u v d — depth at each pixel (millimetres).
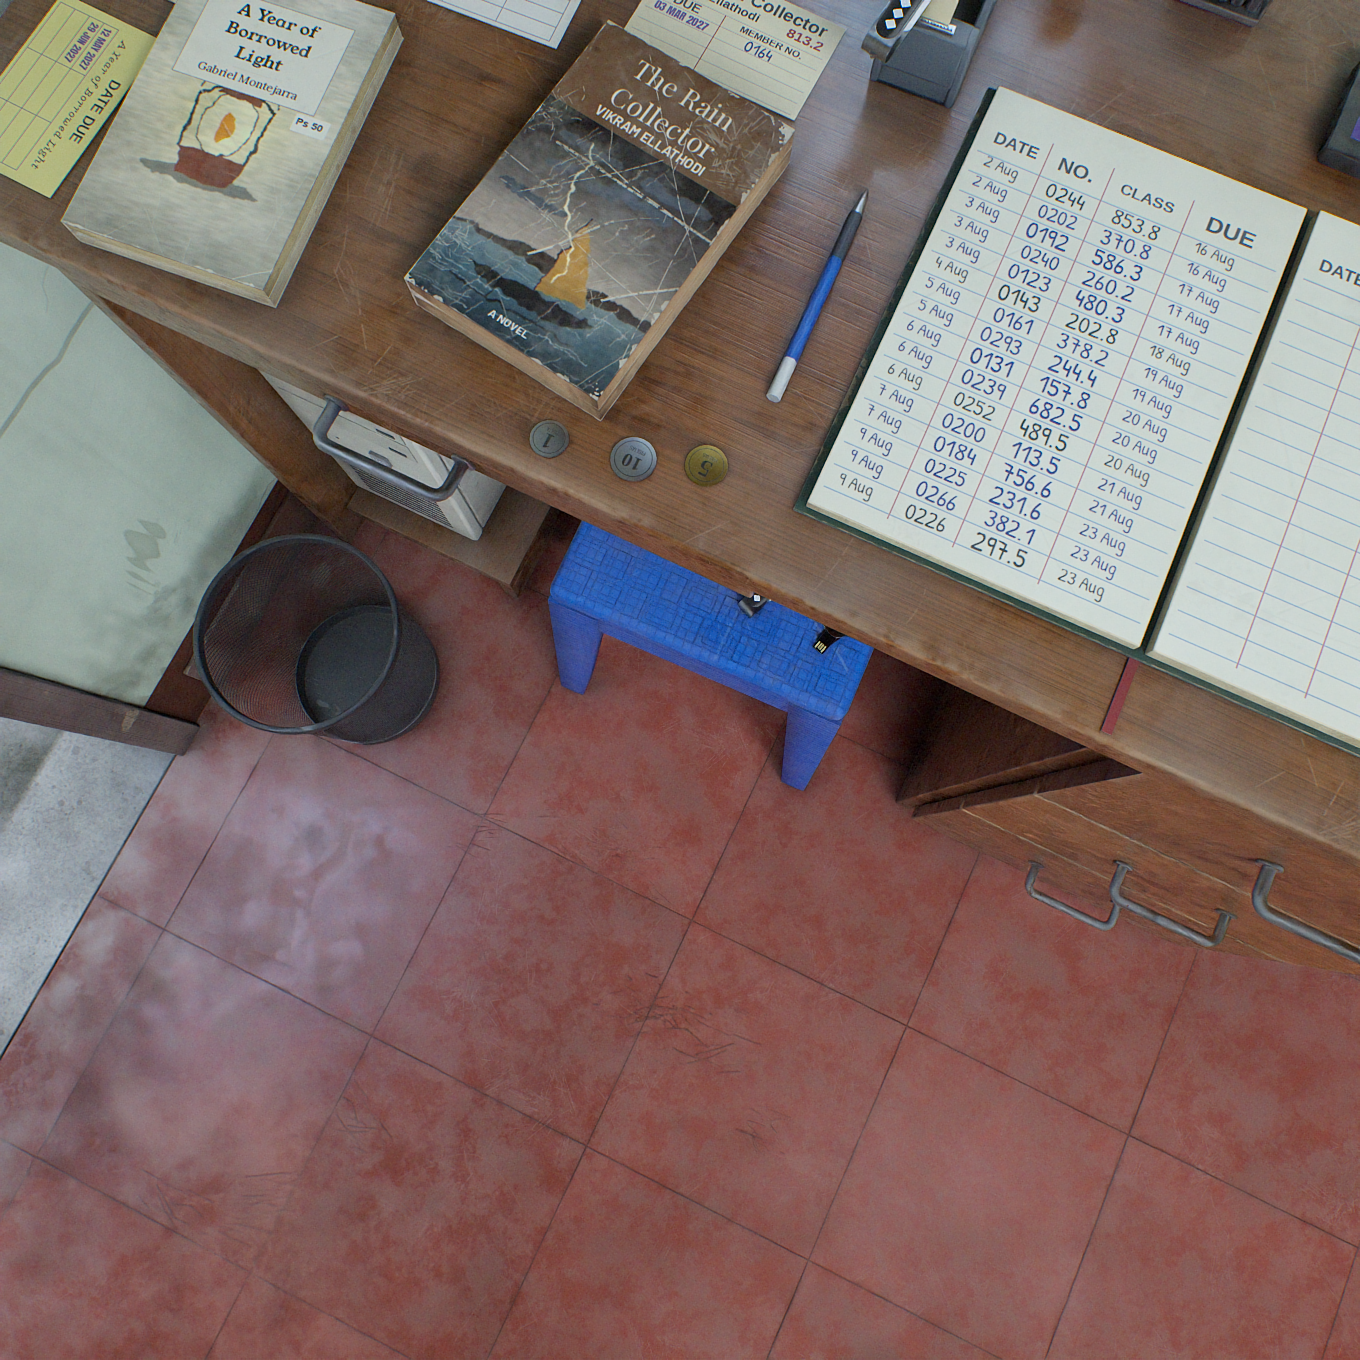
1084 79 633
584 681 1237
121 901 1273
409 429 605
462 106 624
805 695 906
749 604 906
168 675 1206
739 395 591
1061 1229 1215
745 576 574
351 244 606
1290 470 571
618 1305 1195
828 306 602
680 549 581
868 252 609
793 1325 1193
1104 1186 1225
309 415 1063
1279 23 642
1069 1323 1197
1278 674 549
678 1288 1199
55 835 1287
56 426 873
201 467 1088
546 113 592
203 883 1278
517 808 1300
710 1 639
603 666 1335
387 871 1284
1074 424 578
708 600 918
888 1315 1196
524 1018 1253
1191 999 1266
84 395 887
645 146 589
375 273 603
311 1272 1198
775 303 602
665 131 591
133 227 585
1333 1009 1266
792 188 617
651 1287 1199
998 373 583
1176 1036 1258
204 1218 1207
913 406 579
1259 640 553
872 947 1273
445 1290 1196
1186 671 558
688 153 588
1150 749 556
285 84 604
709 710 1326
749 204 598
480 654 1336
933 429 576
